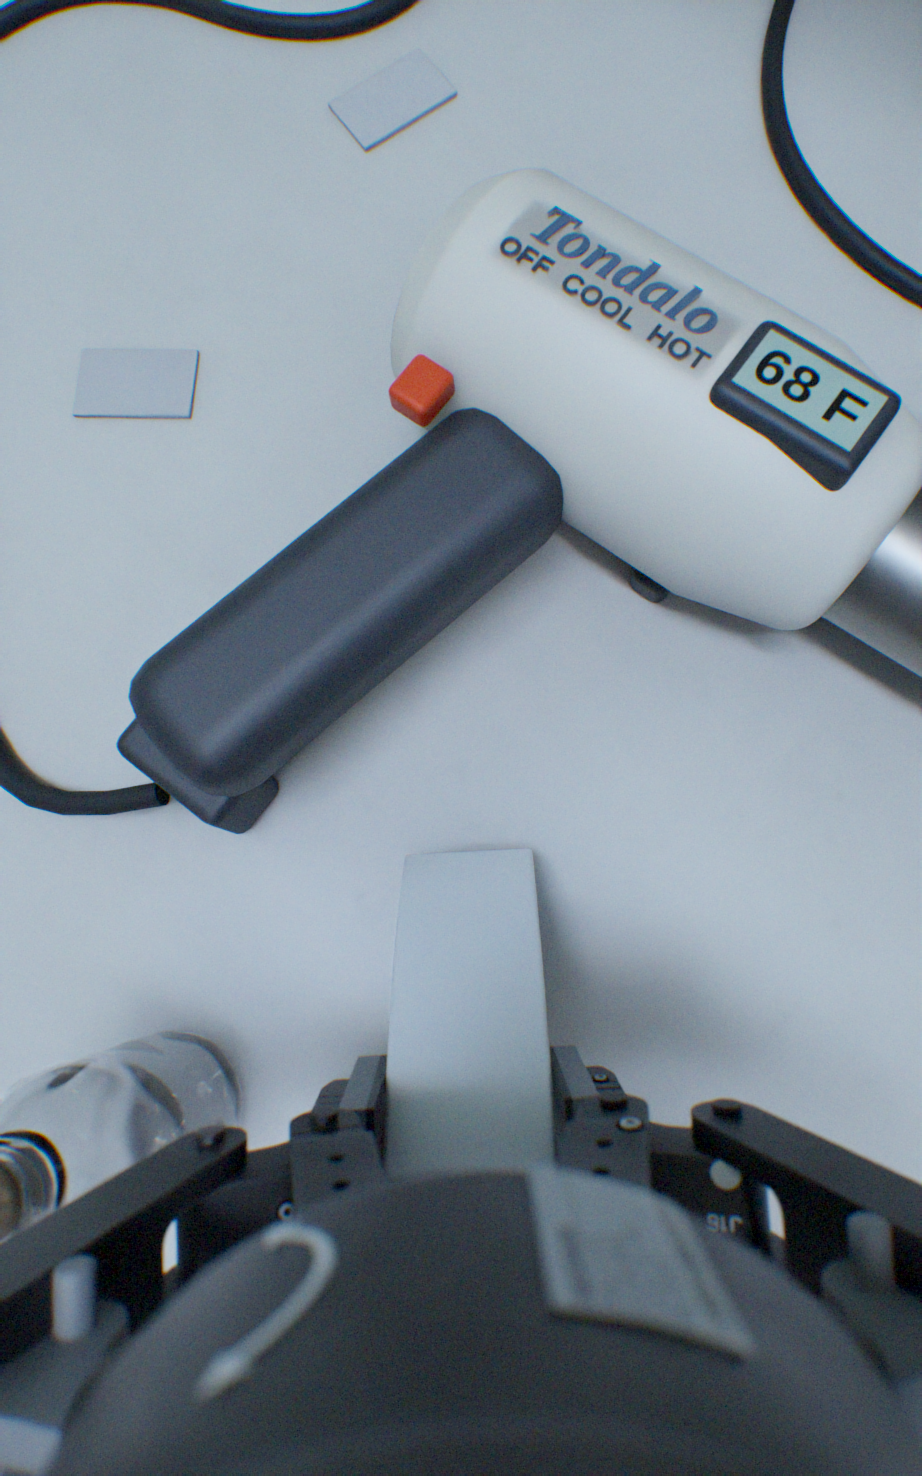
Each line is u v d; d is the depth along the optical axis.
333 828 0.258
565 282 0.206
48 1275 0.107
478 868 0.222
